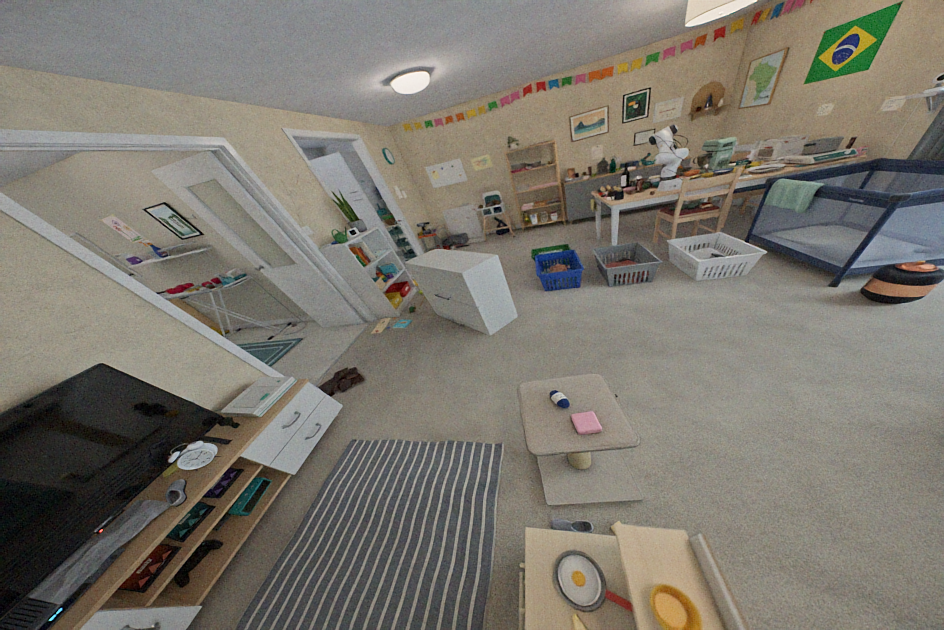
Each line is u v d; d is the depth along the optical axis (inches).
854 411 44.17
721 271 82.81
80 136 46.29
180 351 53.92
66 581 32.00
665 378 57.61
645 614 13.97
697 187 88.86
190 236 98.99
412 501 47.03
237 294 121.28
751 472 40.15
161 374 50.82
